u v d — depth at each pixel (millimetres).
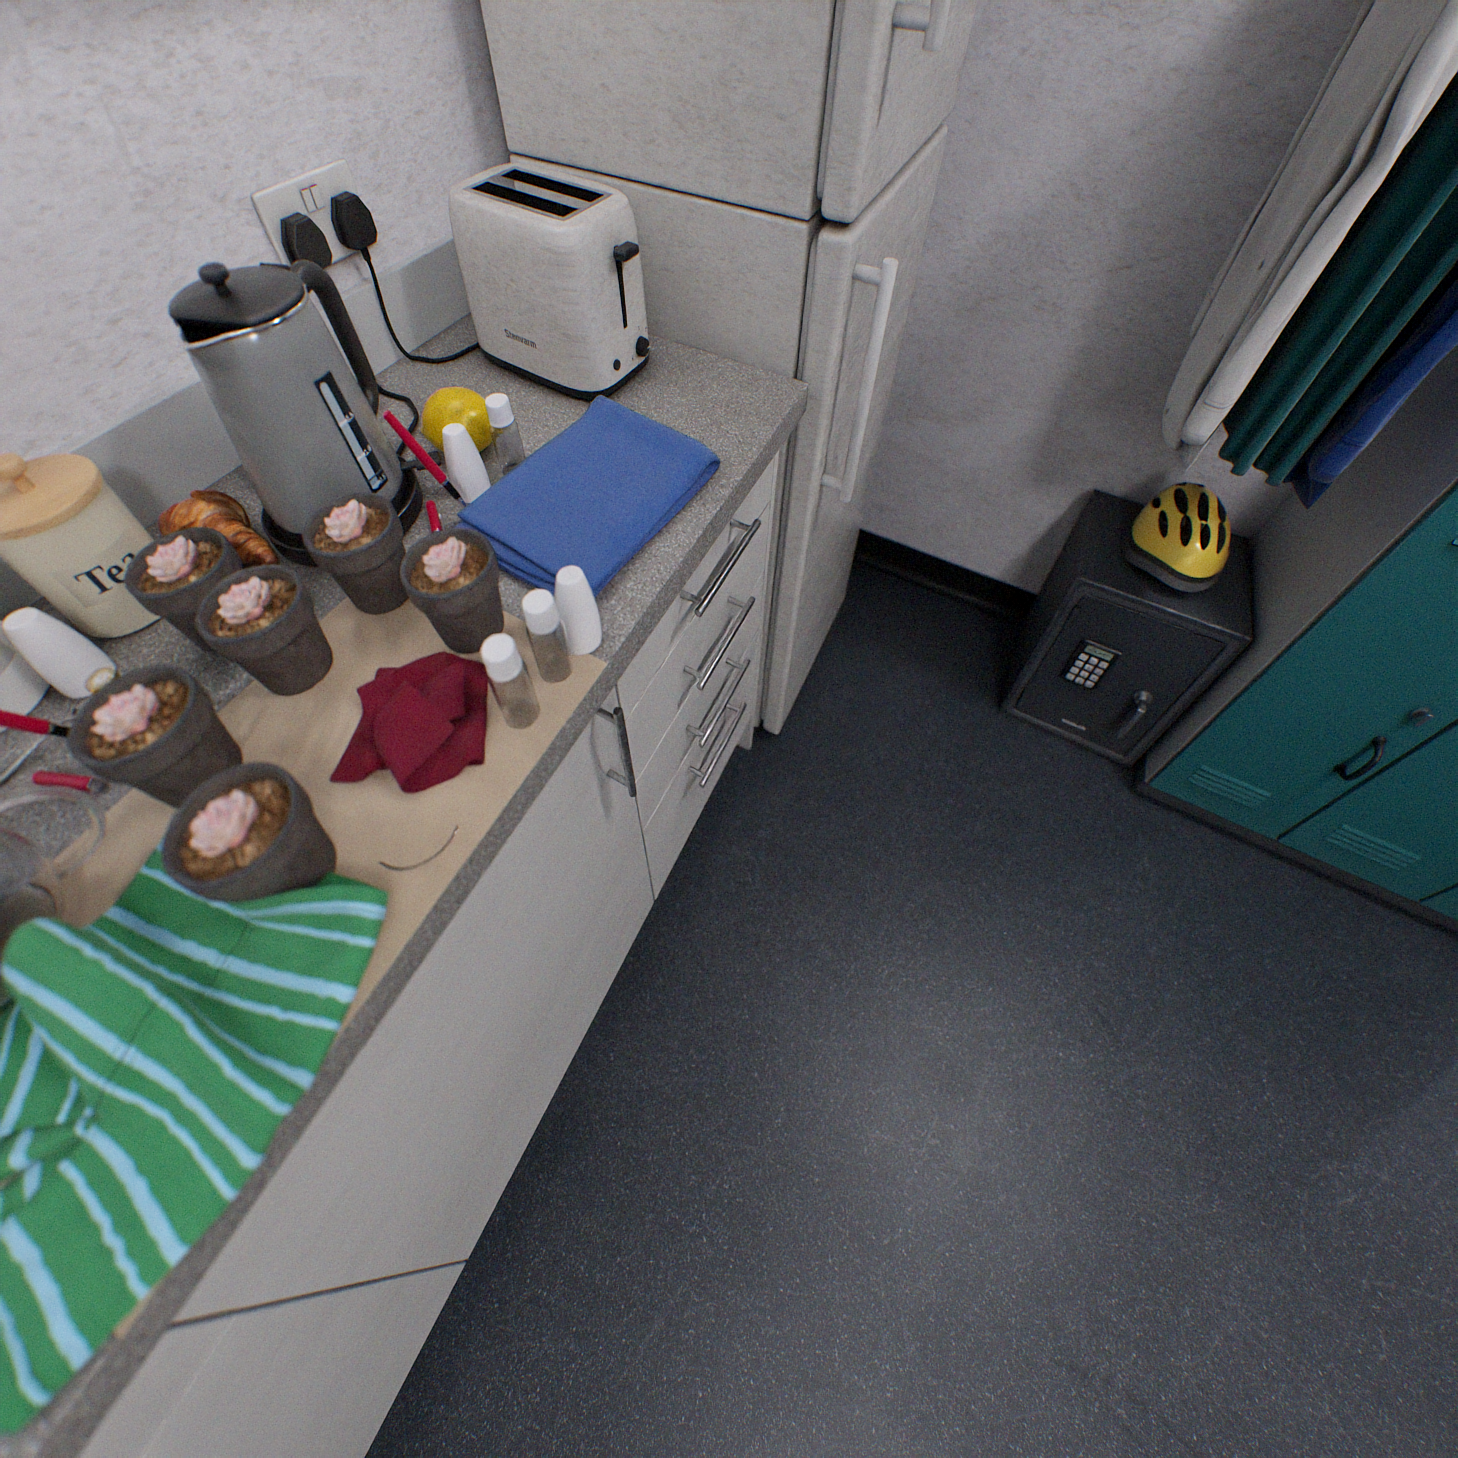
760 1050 1255
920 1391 989
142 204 635
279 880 431
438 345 961
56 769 539
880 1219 1108
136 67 599
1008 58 1157
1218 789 1438
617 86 808
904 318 1284
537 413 859
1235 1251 1090
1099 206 1227
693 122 791
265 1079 385
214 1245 386
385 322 897
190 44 628
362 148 807
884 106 736
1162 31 1047
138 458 688
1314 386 900
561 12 784
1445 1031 1292
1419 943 1392
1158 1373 1004
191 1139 380
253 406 569
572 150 891
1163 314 1286
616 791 860
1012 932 1394
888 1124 1188
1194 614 1299
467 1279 1056
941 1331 1028
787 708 1610
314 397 591
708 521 735
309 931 450
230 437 605
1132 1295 1056
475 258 813
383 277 872
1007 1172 1149
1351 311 809
